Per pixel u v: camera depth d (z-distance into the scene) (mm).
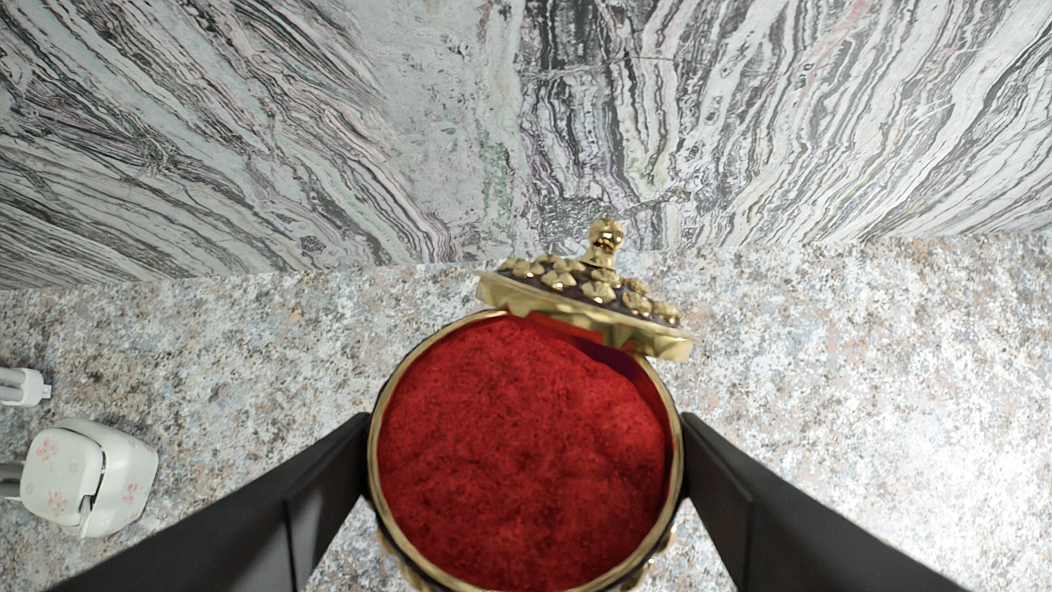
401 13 219
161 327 492
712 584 420
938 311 478
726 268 495
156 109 263
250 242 434
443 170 342
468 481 115
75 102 249
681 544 429
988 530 421
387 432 126
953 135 325
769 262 496
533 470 120
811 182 384
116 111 260
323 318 491
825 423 453
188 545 68
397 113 284
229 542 71
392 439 124
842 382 463
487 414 125
